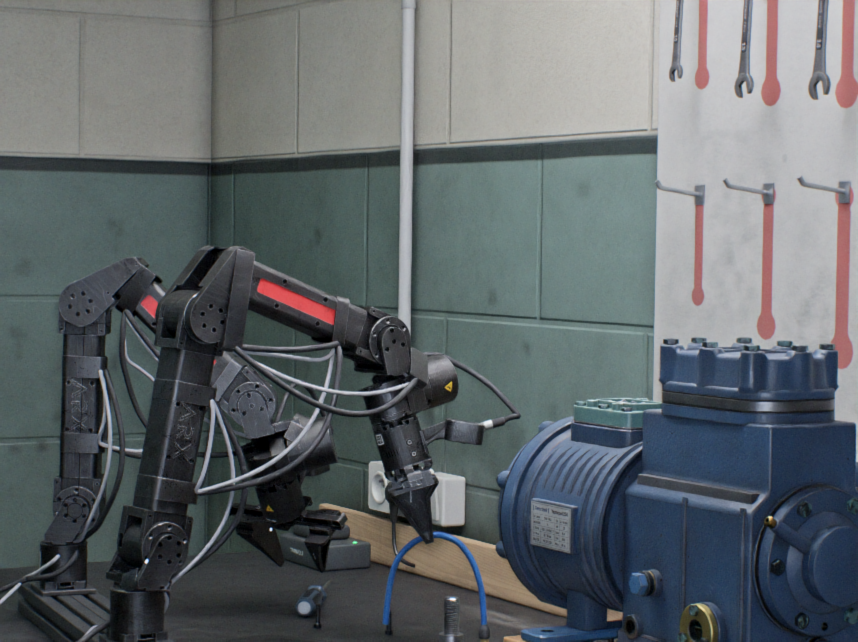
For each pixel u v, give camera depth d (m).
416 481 2.450
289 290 2.418
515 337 2.922
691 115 2.541
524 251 2.900
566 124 2.808
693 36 2.536
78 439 2.658
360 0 3.309
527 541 2.099
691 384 1.925
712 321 2.509
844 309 2.305
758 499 1.837
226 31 3.748
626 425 2.043
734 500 1.857
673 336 2.576
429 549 3.080
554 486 2.073
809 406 1.868
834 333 2.320
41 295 3.660
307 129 3.473
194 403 2.349
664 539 1.934
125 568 2.378
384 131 3.245
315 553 2.717
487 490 2.990
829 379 1.898
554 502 2.057
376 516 3.240
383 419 2.507
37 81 3.640
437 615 2.779
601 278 2.740
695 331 2.538
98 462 2.674
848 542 1.824
